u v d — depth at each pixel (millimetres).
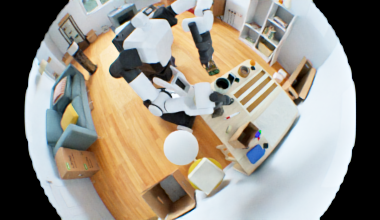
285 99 862
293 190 310
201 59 564
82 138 1146
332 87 451
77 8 1056
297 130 712
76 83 1464
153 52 515
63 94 1170
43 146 654
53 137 852
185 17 2422
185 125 1390
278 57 1825
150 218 1198
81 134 1094
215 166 962
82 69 2134
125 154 1498
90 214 791
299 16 783
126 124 1632
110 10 2183
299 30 1004
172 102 537
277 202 332
